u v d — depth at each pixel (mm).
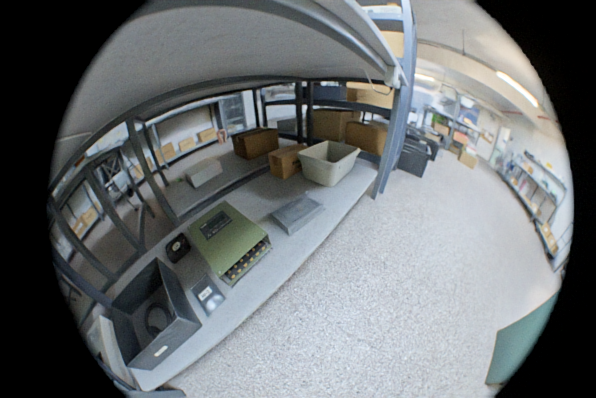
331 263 698
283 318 496
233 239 422
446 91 1910
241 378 268
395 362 308
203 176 886
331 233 841
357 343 406
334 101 943
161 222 858
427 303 479
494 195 1264
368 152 1054
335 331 454
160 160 1600
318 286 610
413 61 688
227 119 2753
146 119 521
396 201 1063
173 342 174
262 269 449
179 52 94
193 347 212
